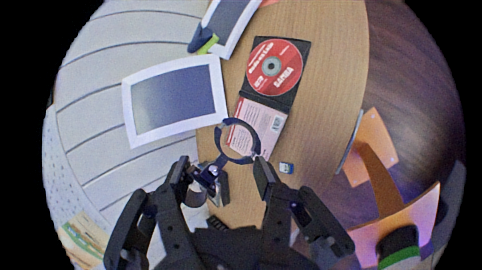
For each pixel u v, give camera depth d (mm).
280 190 78
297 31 138
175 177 73
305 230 70
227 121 101
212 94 276
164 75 209
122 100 164
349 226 935
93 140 125
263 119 240
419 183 352
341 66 129
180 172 78
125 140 224
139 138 216
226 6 153
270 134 239
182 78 233
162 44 191
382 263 92
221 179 383
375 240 164
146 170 314
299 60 159
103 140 157
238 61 229
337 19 86
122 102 166
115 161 205
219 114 293
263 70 203
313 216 65
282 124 222
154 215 57
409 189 443
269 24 154
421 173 335
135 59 152
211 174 96
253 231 53
